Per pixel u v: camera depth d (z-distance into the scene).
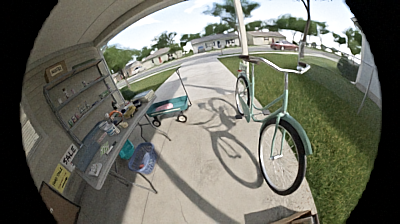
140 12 1.144
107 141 0.649
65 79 0.774
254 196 0.682
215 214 0.637
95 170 0.388
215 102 2.164
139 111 0.960
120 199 0.782
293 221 0.316
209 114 1.870
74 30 0.480
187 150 1.324
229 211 0.633
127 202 0.761
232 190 0.794
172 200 0.804
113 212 0.607
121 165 1.252
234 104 1.948
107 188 0.892
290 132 0.490
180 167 1.129
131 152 1.362
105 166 0.436
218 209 0.672
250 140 1.214
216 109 1.948
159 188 0.929
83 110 1.143
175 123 1.877
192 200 0.786
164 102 2.032
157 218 0.636
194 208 0.715
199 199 0.785
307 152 0.341
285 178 0.696
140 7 1.066
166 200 0.806
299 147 0.399
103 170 0.410
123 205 0.719
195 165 1.118
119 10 0.893
